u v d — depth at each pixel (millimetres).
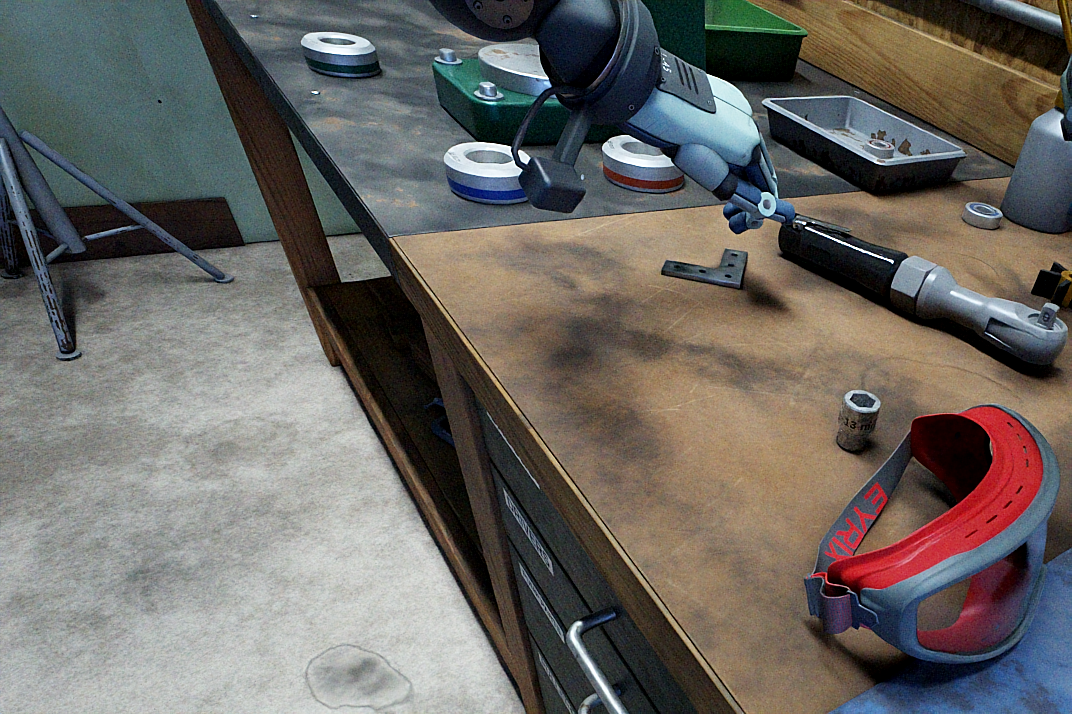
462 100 627
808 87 973
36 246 1592
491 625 1118
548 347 429
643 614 329
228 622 1263
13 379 1589
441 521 1224
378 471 1582
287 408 1674
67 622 1212
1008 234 702
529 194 333
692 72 393
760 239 592
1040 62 816
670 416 401
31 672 1143
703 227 590
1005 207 732
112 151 1845
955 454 382
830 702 287
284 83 655
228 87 1352
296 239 1580
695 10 685
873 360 484
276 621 1281
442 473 1305
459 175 538
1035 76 827
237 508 1443
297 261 1609
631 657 481
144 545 1345
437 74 655
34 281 1846
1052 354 489
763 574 329
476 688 1255
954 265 624
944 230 679
